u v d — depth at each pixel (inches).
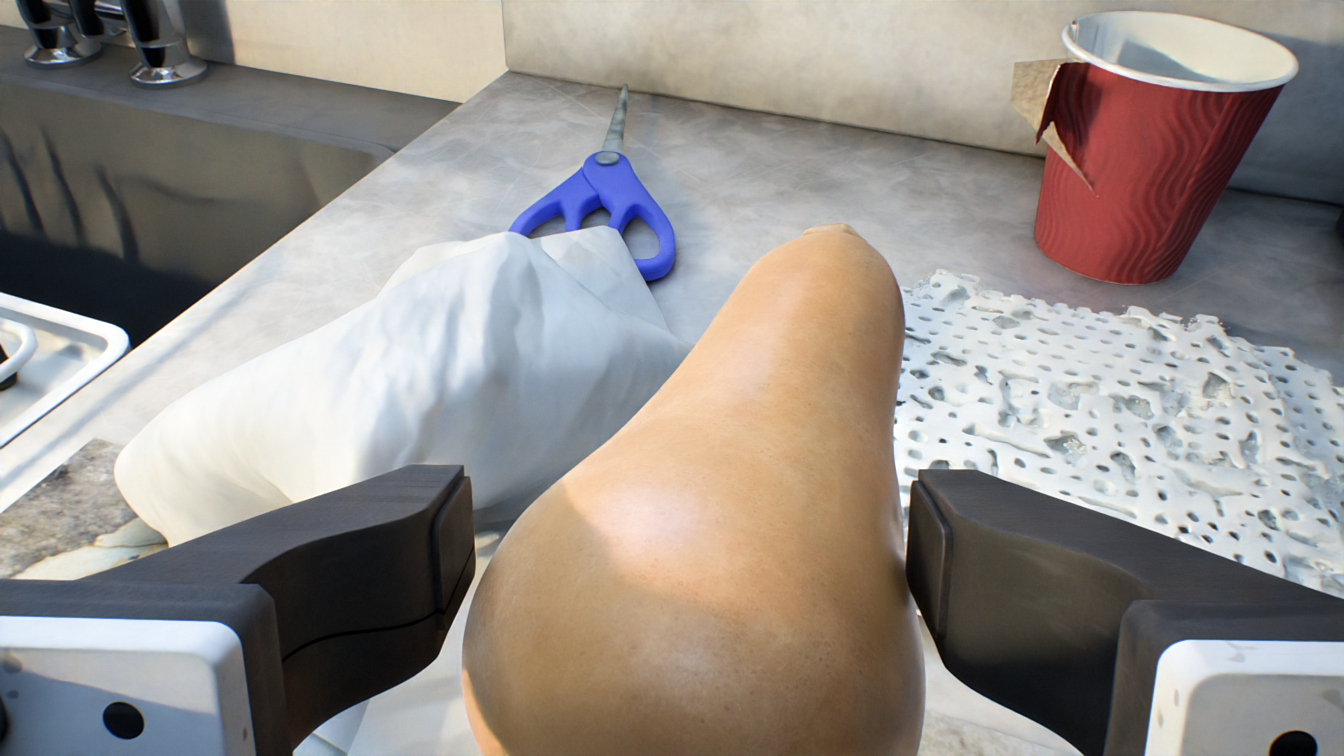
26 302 16.29
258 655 2.77
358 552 4.42
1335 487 11.90
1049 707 4.30
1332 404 13.23
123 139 26.07
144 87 26.09
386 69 26.35
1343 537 11.26
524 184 19.27
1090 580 4.03
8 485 12.37
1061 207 16.47
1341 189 18.64
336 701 4.47
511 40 23.45
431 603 4.81
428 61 25.70
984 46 19.55
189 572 3.89
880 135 21.37
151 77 26.01
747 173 19.78
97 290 30.22
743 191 19.14
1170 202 15.35
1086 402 12.79
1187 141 14.58
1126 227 15.78
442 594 4.85
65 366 15.78
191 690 2.53
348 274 16.53
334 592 4.37
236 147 24.69
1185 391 13.26
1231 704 2.37
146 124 25.44
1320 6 17.09
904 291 15.50
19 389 15.29
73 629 2.61
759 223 18.11
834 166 20.09
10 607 2.74
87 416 13.48
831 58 20.84
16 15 30.41
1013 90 15.67
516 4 22.85
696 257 17.11
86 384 14.65
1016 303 14.71
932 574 4.86
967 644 4.59
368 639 4.54
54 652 2.52
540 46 23.26
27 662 2.53
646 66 22.54
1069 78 15.13
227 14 27.27
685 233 17.78
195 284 28.27
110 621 2.65
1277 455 12.00
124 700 2.55
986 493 4.88
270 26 26.96
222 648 2.58
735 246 17.43
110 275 29.55
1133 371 13.40
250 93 25.96
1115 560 3.96
